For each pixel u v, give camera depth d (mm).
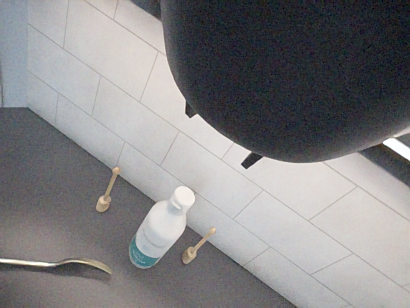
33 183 248
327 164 223
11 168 249
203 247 323
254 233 299
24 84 357
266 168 250
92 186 298
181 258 280
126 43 249
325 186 233
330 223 250
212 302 251
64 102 329
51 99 337
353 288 276
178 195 191
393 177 205
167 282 239
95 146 345
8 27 317
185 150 282
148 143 301
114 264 222
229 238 321
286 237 281
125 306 195
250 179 264
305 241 273
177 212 192
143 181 338
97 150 348
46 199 241
